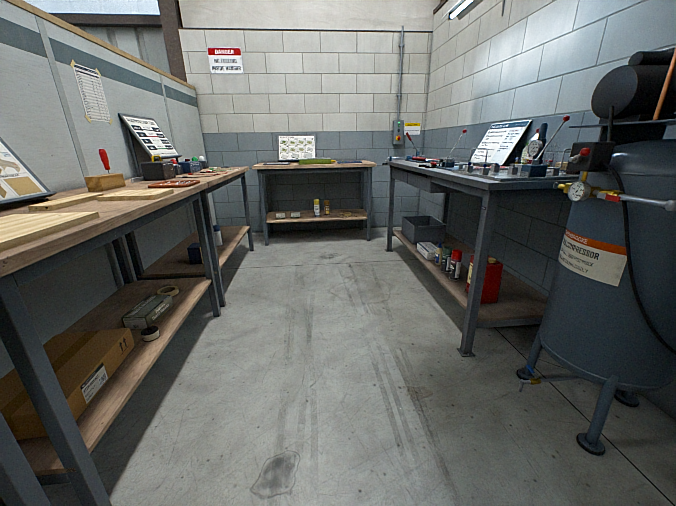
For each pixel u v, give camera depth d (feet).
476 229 8.572
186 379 4.803
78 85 5.282
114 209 3.371
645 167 2.766
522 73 6.465
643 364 3.191
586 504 3.069
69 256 2.607
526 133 6.430
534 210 6.303
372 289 7.653
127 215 3.241
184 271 6.631
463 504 3.087
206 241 5.961
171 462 3.545
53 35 4.809
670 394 4.007
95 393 3.339
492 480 3.301
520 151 6.638
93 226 2.731
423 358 5.180
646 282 2.951
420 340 5.652
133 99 6.944
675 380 3.943
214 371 4.963
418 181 7.107
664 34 3.887
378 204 12.916
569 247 3.542
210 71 10.661
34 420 2.806
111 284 5.902
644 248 2.889
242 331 6.016
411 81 11.383
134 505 3.126
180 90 9.558
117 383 3.517
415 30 11.242
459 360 5.119
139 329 4.551
